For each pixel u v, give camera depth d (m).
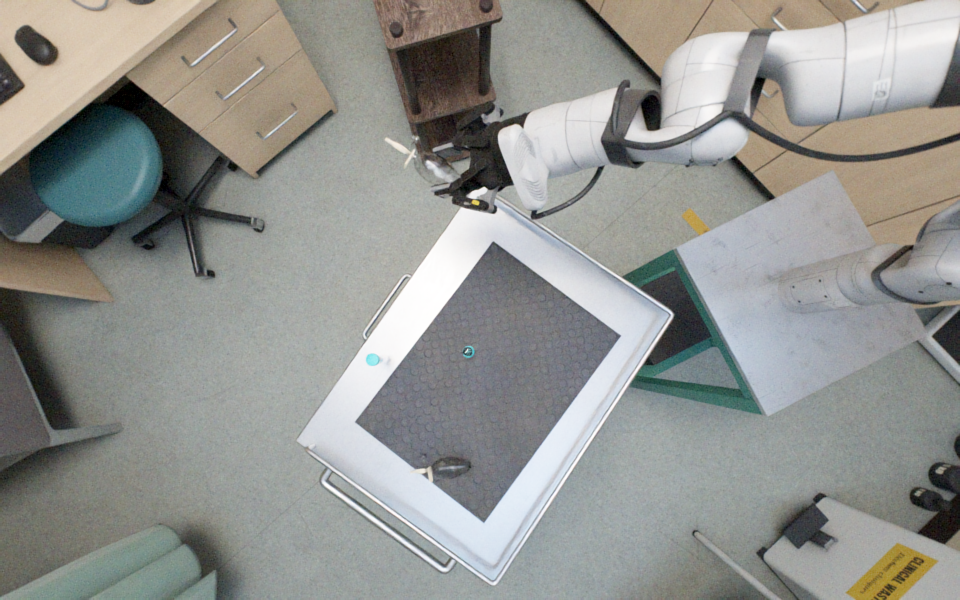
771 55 0.344
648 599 1.666
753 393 0.863
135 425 1.731
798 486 1.695
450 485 0.824
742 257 0.879
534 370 0.840
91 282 1.721
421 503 0.825
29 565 1.691
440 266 0.860
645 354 0.805
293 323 1.758
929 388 1.721
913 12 0.298
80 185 1.241
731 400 0.958
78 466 1.720
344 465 0.831
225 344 1.753
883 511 1.685
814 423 1.713
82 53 1.070
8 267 1.414
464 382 0.839
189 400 1.737
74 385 1.745
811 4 1.130
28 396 1.429
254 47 1.305
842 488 1.693
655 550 1.680
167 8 1.077
